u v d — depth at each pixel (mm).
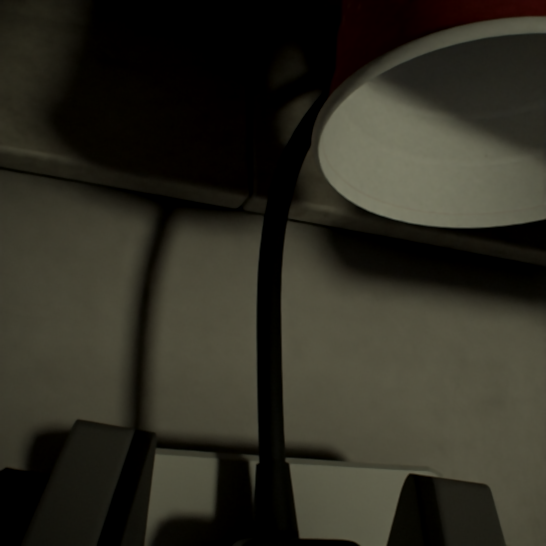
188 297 293
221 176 295
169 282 292
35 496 74
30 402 257
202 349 289
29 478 76
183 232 301
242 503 234
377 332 322
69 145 274
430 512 77
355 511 248
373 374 315
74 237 282
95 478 72
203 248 302
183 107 298
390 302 330
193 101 301
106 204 292
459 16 172
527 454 334
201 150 295
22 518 71
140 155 284
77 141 275
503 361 344
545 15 169
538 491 330
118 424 267
